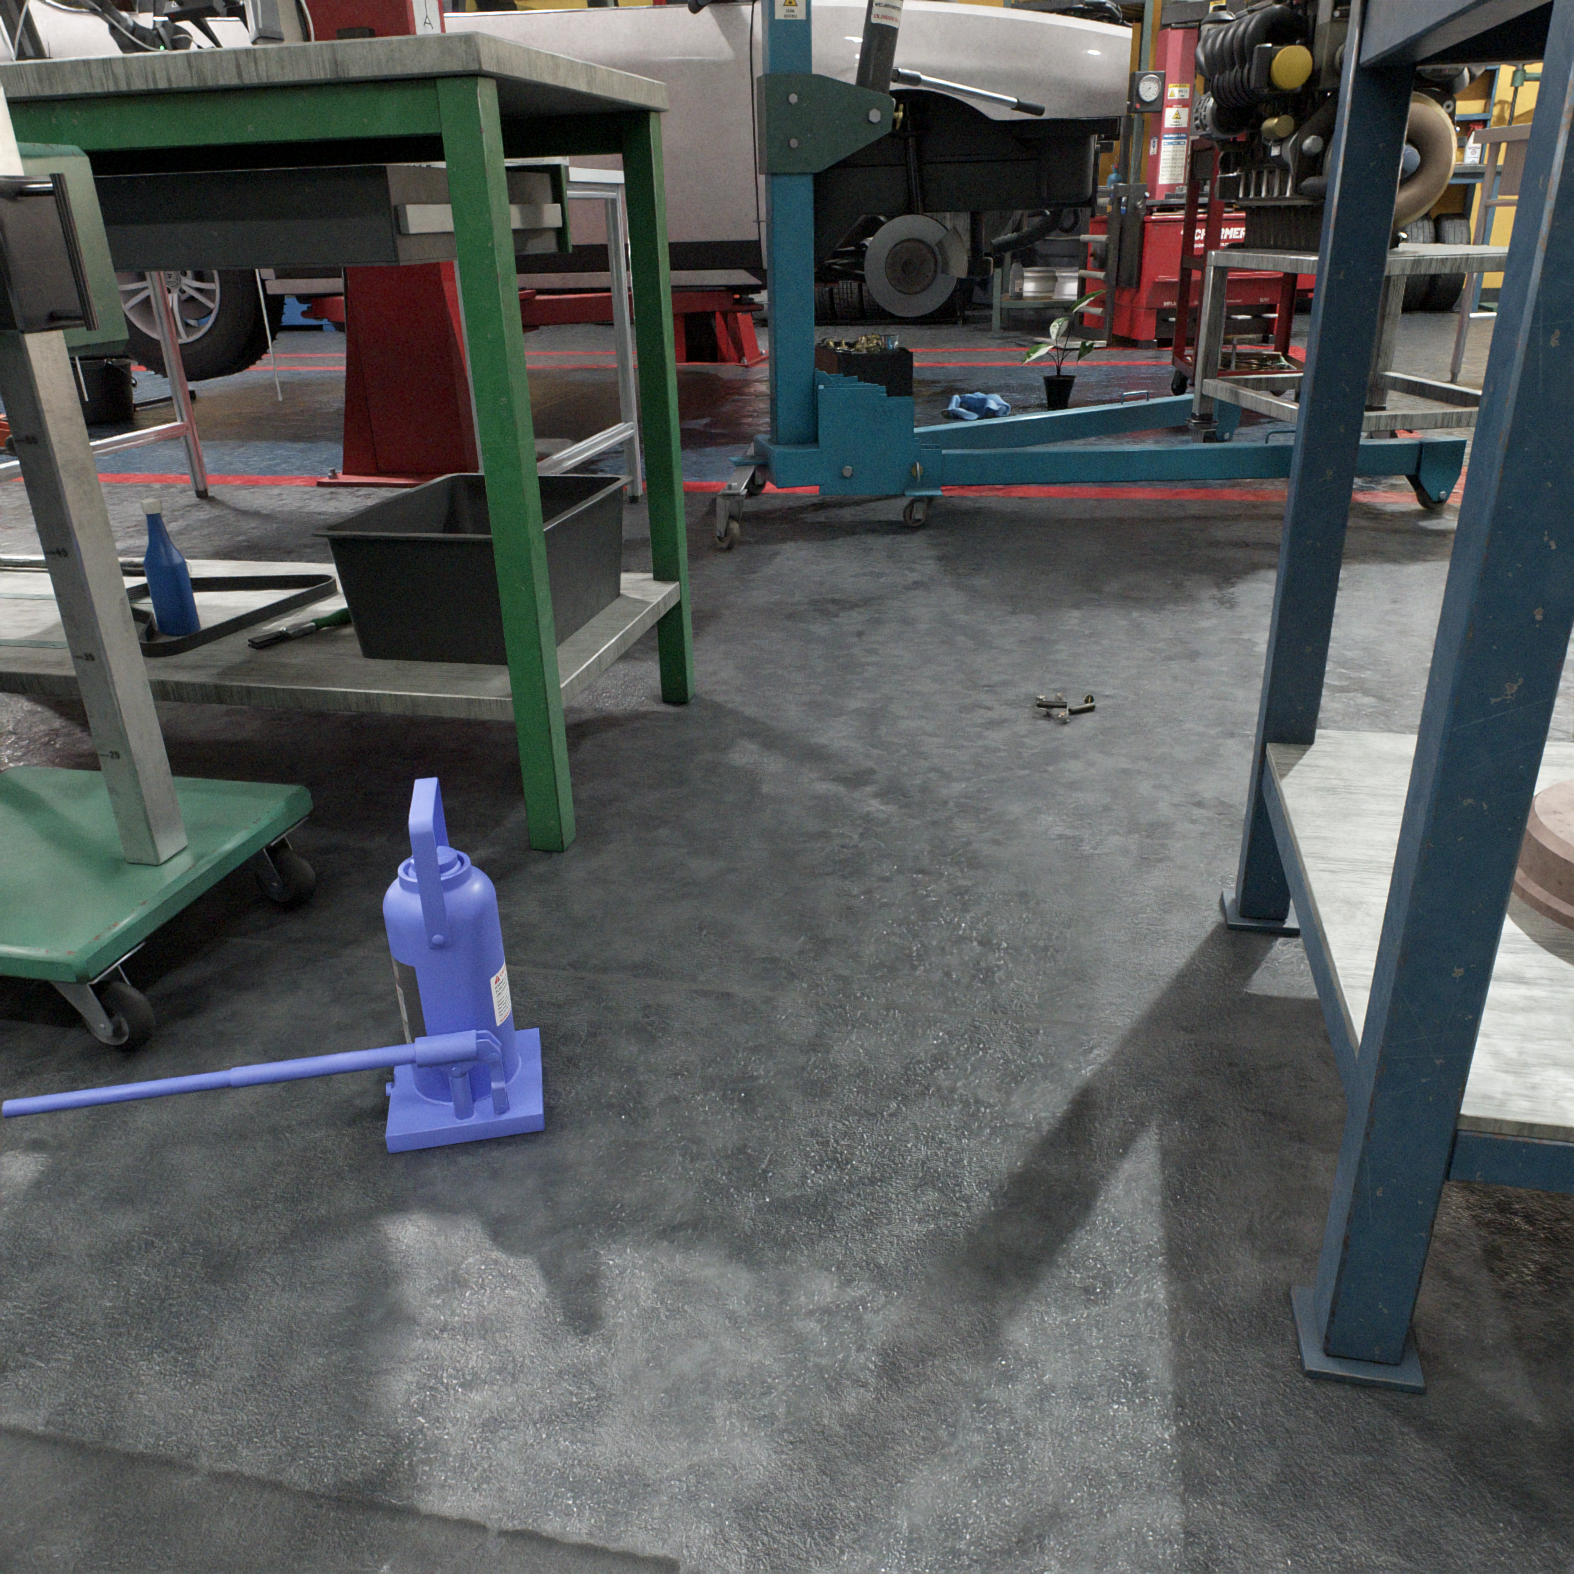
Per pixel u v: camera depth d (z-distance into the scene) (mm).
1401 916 729
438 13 3565
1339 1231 827
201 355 4816
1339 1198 833
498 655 1622
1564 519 617
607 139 1758
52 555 1158
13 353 1084
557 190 1805
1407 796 733
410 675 1601
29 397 1098
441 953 1047
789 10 2814
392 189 1396
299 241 1435
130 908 1205
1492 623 643
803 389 3148
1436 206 8495
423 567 1584
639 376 1861
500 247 1310
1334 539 1200
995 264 5143
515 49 1292
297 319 9720
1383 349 3607
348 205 1407
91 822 1384
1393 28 926
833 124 2918
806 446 3159
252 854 1363
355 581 1615
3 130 1044
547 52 1367
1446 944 717
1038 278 8230
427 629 1626
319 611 1880
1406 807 733
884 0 2850
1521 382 597
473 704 1528
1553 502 615
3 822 1391
